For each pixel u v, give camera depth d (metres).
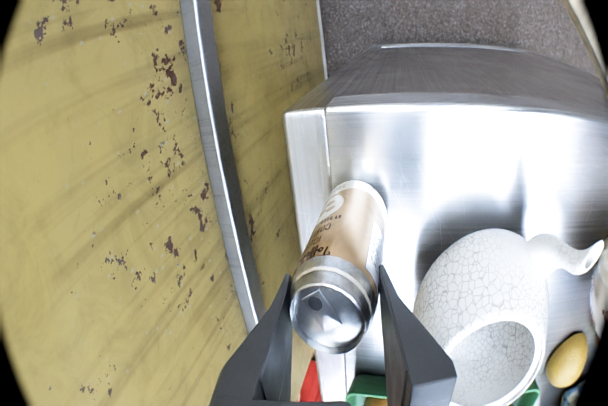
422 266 0.237
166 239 0.267
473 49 0.644
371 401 0.302
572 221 0.167
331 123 0.222
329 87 0.296
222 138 0.324
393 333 0.127
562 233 0.175
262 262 0.458
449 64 0.383
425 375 0.098
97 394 0.169
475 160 0.191
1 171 0.104
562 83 0.248
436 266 0.199
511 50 0.674
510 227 0.195
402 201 0.224
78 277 0.168
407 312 0.130
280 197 0.522
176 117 0.279
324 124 0.225
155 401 0.232
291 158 0.245
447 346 0.160
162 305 0.257
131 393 0.205
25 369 0.108
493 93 0.210
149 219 0.246
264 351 0.125
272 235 0.492
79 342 0.161
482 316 0.147
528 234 0.190
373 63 0.463
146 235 0.242
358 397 0.321
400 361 0.112
